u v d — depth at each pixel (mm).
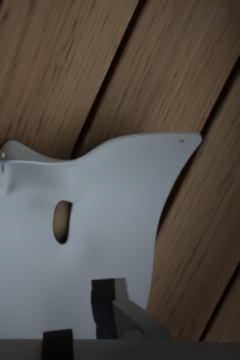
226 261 296
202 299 300
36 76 229
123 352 92
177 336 303
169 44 244
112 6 230
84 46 232
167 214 276
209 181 275
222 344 89
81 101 240
